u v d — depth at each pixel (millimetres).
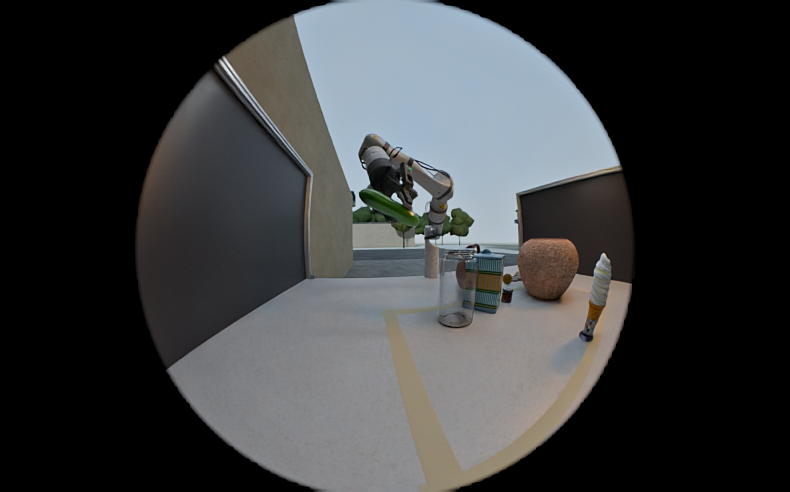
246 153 292
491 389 123
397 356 253
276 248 568
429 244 897
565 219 560
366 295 633
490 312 375
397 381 185
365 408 129
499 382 129
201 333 123
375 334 338
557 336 149
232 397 58
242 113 189
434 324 371
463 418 90
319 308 476
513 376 127
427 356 245
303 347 256
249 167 329
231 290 279
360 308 497
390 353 264
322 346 273
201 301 155
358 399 145
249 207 372
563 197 544
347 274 4490
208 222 197
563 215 576
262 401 87
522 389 90
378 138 404
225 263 266
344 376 193
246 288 352
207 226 195
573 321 150
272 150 436
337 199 3351
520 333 233
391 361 239
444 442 59
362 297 608
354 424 98
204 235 186
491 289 379
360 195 266
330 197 2717
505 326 285
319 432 74
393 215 273
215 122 107
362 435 81
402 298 591
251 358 168
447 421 92
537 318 259
